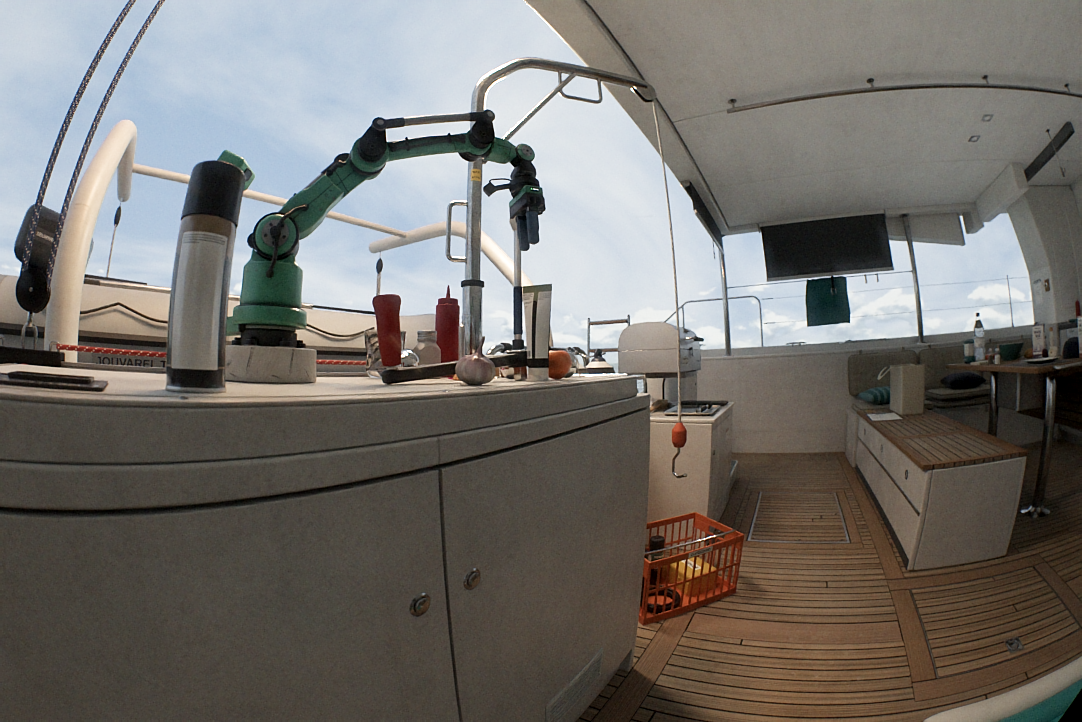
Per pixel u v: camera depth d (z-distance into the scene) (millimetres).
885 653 539
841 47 1088
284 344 480
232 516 222
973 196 1897
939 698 260
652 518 1686
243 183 303
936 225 2376
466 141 673
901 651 509
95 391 174
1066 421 669
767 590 1099
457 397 430
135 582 147
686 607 1084
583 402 655
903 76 1091
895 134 1554
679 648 888
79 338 813
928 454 1008
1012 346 1162
